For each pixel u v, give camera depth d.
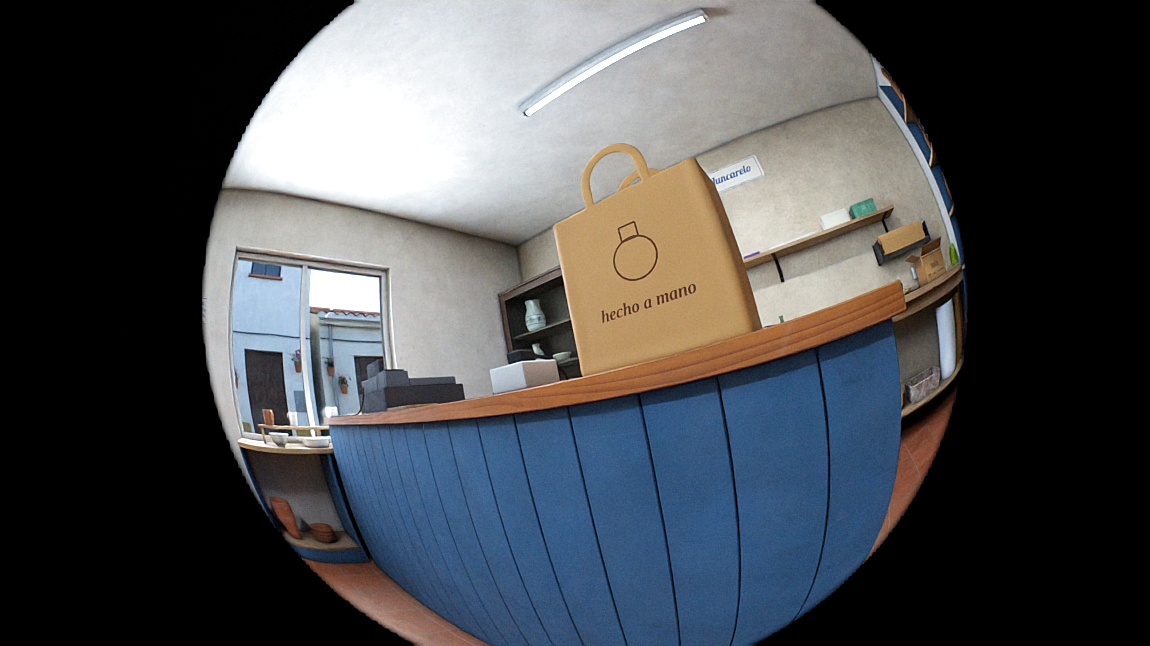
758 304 2.361
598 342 0.500
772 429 0.339
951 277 0.998
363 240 2.332
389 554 0.994
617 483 0.446
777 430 0.336
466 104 1.720
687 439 0.398
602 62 1.566
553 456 0.512
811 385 0.319
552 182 2.771
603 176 2.825
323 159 1.649
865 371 0.280
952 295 1.137
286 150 1.349
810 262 2.139
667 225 0.452
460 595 0.679
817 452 0.301
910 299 1.220
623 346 0.477
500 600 0.577
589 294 0.515
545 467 0.520
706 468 0.379
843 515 0.256
